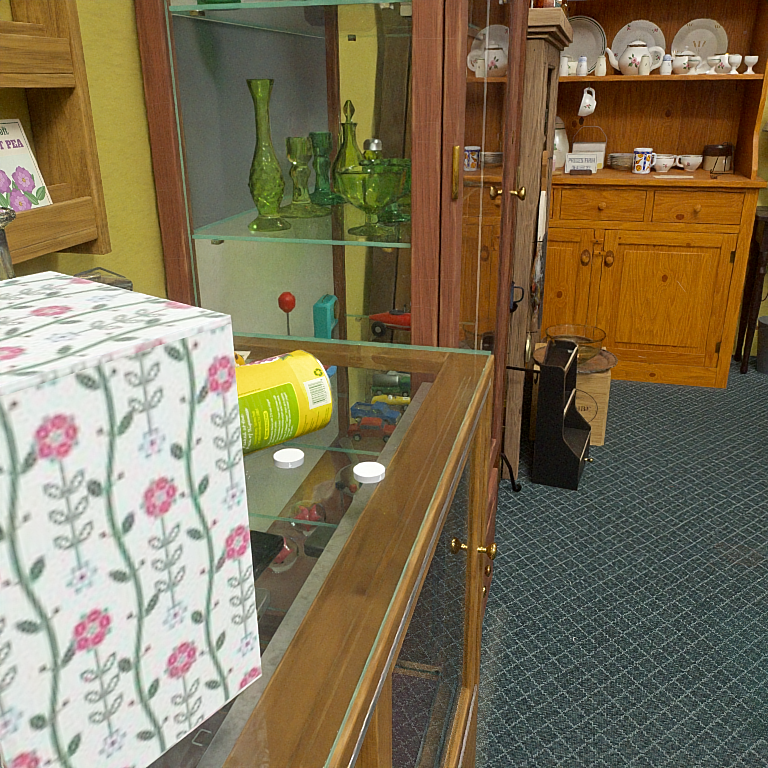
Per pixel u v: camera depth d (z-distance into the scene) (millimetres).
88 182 785
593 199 3152
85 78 757
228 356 340
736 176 3104
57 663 303
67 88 754
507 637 1828
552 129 2850
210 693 379
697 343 3254
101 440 296
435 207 910
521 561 2118
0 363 280
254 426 618
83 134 767
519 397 2440
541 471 2502
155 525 327
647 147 3451
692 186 3038
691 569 2075
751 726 1568
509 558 2132
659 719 1589
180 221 1004
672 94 3349
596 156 3171
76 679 312
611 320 3318
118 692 331
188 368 323
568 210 3193
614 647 1792
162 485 326
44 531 285
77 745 320
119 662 328
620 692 1660
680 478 2550
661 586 2007
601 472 2595
